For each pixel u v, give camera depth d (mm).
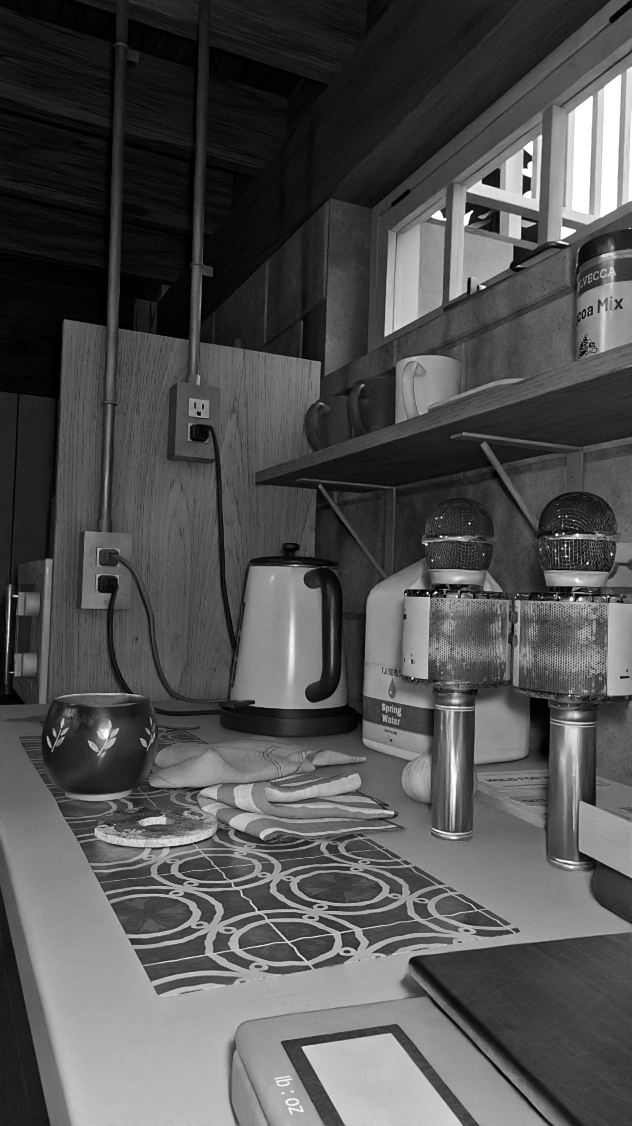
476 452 998
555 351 999
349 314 1647
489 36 1162
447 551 598
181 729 1025
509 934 439
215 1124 277
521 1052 242
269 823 587
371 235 1668
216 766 729
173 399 1307
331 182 1612
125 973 381
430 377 998
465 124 1373
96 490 1282
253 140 1969
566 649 536
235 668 1074
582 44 1134
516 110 1257
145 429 1315
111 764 661
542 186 1197
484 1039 252
